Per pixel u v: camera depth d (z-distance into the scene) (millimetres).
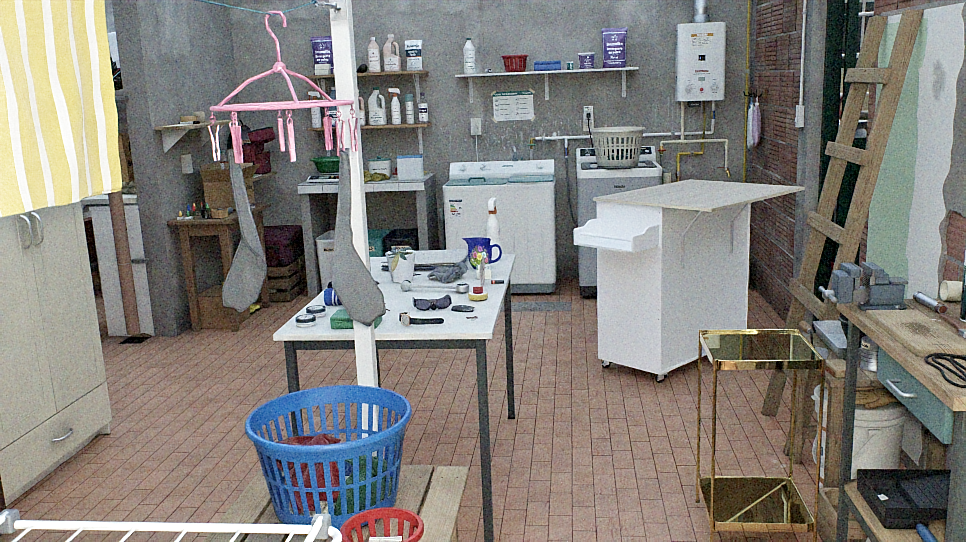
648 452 3537
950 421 1816
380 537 1956
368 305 1831
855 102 3501
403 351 4997
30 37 964
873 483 2529
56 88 1012
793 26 4935
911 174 3204
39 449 3405
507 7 6230
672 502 3119
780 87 5264
